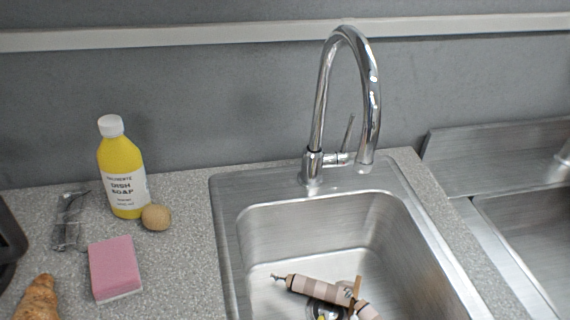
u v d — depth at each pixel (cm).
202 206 77.9
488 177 96.1
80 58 66.6
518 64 90.3
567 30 87.4
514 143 102.4
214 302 63.6
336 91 83.2
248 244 83.5
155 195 79.1
